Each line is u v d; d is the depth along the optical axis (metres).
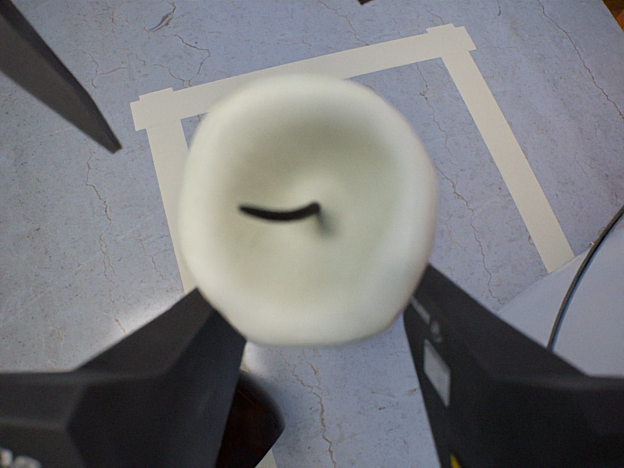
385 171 0.075
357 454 0.324
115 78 0.416
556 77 0.442
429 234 0.074
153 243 0.367
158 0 0.448
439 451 0.096
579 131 0.422
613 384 0.052
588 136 0.421
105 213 0.373
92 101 0.107
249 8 0.449
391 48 0.441
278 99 0.071
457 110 0.422
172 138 0.398
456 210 0.389
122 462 0.061
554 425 0.054
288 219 0.064
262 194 0.079
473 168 0.403
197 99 0.411
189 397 0.083
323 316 0.075
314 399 0.335
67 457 0.050
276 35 0.439
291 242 0.081
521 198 0.395
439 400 0.095
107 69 0.419
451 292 0.098
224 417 0.103
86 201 0.376
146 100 0.409
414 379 0.342
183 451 0.081
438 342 0.094
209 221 0.075
